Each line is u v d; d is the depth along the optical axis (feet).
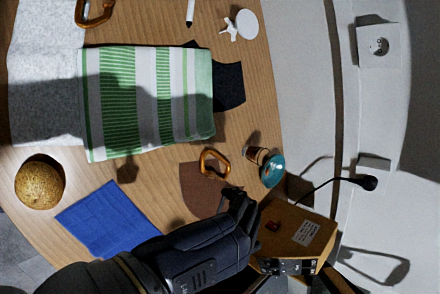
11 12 0.415
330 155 1.484
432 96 0.801
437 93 0.773
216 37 1.233
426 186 0.862
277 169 1.725
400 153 1.015
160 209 0.923
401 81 0.946
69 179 0.597
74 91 0.649
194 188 1.098
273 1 1.504
